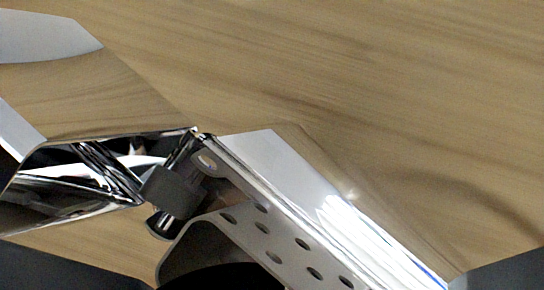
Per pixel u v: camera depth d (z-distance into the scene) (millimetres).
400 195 174
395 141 173
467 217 171
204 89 183
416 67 172
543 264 99
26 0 192
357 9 174
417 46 171
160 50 185
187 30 183
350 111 175
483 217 170
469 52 169
